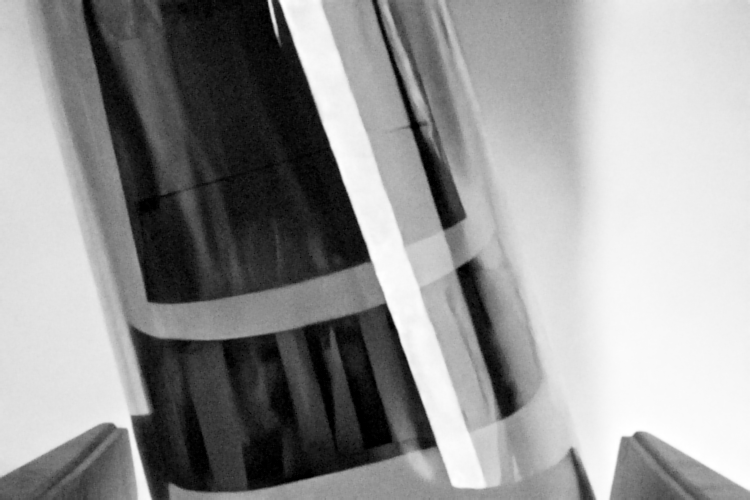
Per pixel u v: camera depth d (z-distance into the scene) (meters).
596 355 0.216
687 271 0.212
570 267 0.212
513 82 0.204
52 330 0.214
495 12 0.201
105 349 0.215
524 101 0.204
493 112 0.205
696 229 0.210
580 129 0.206
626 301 0.213
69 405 0.217
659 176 0.208
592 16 0.201
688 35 0.202
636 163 0.207
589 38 0.202
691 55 0.203
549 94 0.204
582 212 0.209
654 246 0.211
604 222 0.210
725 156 0.207
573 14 0.201
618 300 0.213
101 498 0.140
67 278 0.211
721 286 0.213
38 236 0.209
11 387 0.216
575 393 0.217
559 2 0.200
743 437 0.220
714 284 0.213
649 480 0.137
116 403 0.217
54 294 0.212
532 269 0.212
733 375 0.217
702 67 0.203
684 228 0.210
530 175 0.208
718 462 0.221
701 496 0.123
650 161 0.207
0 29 0.201
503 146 0.206
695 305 0.214
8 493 0.120
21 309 0.213
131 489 0.157
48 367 0.215
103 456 0.140
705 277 0.212
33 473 0.128
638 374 0.217
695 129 0.206
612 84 0.204
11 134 0.205
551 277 0.212
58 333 0.214
